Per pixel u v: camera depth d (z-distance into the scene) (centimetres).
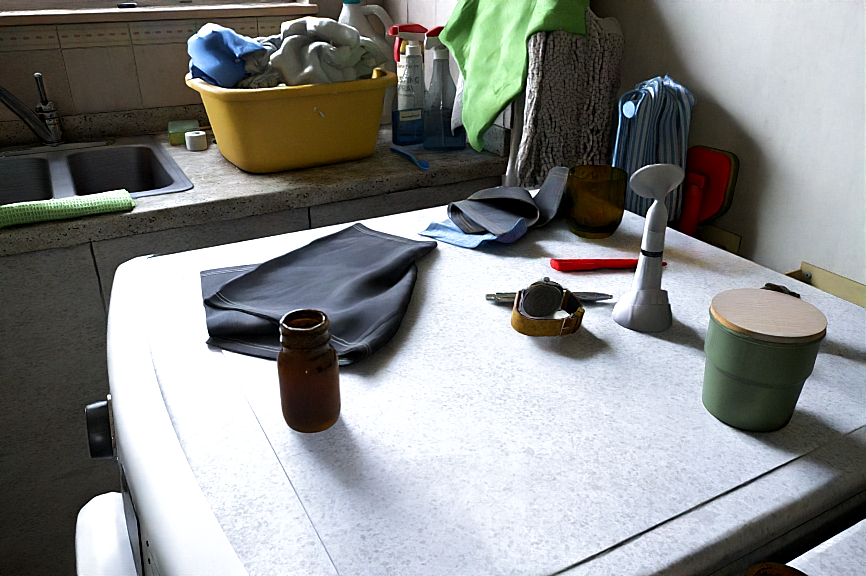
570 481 49.4
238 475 50.2
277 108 131.4
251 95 126.3
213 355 65.4
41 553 136.5
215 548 43.9
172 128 160.5
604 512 46.6
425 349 66.1
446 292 77.4
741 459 51.5
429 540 44.4
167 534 45.4
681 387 60.2
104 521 68.1
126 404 58.5
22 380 122.0
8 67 152.9
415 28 150.6
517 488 48.7
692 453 52.1
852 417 56.2
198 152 154.3
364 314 68.7
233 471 50.6
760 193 98.2
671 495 48.1
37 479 130.3
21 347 119.8
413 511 46.7
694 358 64.5
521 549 43.7
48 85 157.8
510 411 57.0
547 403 58.0
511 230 88.1
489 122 125.2
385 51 171.8
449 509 46.9
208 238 128.2
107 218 115.8
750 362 51.4
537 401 58.3
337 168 142.2
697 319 71.5
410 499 47.7
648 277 68.2
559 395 59.1
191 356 65.3
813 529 49.6
